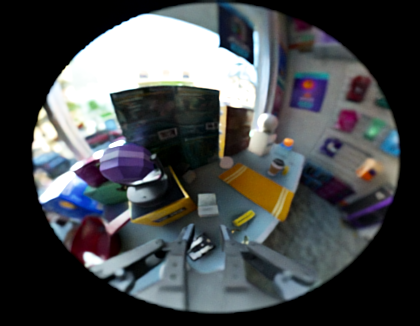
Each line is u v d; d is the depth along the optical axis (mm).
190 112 247
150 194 129
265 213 213
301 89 464
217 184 344
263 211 221
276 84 494
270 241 332
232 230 158
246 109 369
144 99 137
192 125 284
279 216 187
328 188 480
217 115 318
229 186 334
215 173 405
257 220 195
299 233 311
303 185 799
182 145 309
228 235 60
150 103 155
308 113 569
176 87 165
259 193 290
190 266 68
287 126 889
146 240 108
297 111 671
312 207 489
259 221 190
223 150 467
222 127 389
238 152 569
